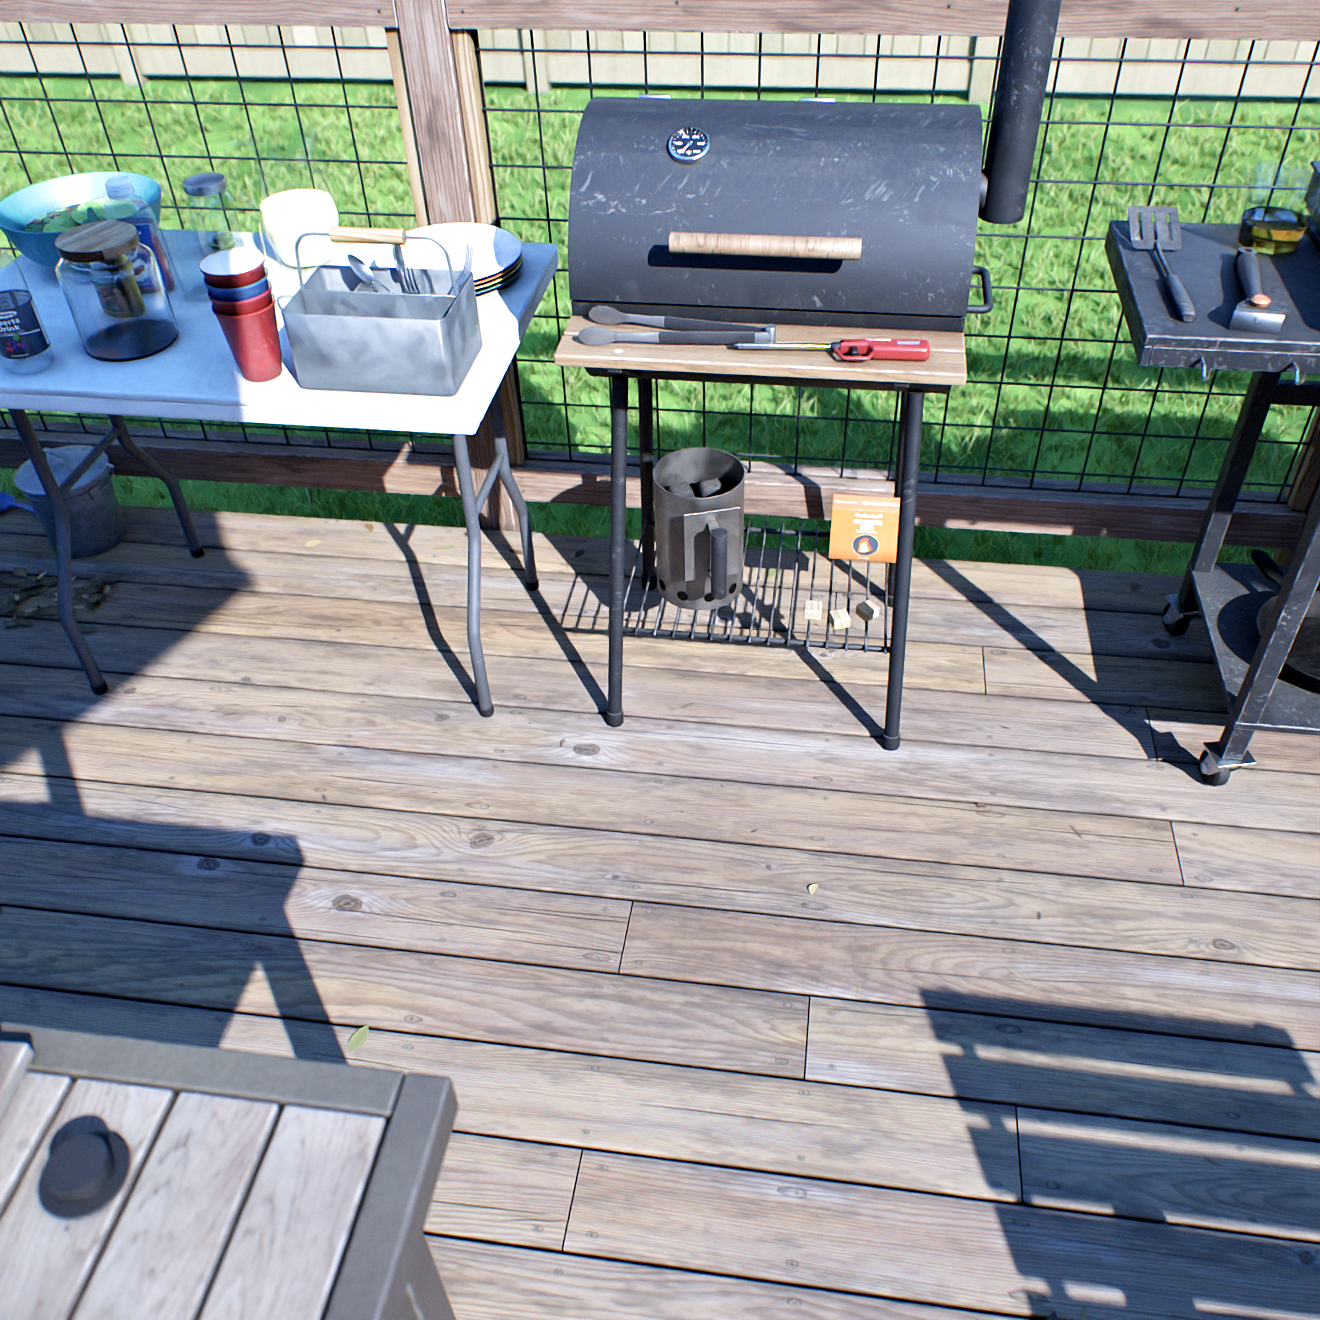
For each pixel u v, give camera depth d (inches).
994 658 96.48
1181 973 74.58
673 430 150.52
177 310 80.82
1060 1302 60.66
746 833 83.69
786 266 66.58
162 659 98.85
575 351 66.66
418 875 81.72
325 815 85.85
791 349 66.22
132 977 76.20
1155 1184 64.94
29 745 91.81
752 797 86.14
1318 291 67.89
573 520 138.84
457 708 93.67
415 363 69.99
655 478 85.59
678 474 87.90
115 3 84.77
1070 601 101.50
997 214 73.55
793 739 90.31
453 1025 73.12
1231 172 212.60
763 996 74.09
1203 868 80.54
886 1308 60.65
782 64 247.78
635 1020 73.09
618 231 67.23
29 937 78.66
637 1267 62.40
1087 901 78.78
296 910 79.74
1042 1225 63.50
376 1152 37.43
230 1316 33.71
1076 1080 69.51
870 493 103.01
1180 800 84.94
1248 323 64.27
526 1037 72.40
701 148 66.64
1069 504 100.93
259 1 83.30
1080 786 86.15
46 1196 36.12
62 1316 33.84
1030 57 67.47
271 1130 38.12
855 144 66.03
